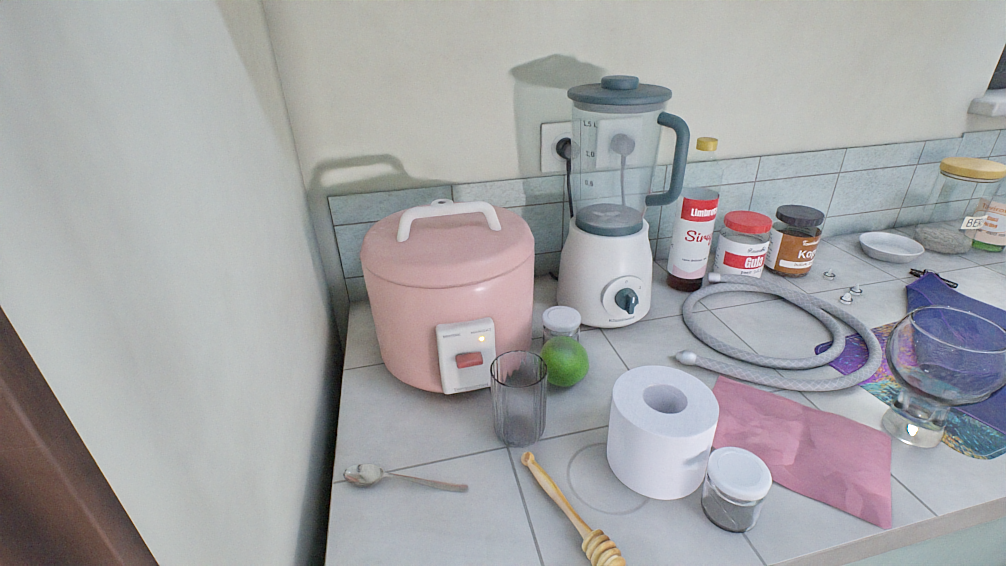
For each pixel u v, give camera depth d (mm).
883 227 1117
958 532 620
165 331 293
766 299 865
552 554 468
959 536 627
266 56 637
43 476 188
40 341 196
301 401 581
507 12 733
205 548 306
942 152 1056
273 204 574
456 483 540
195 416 316
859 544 478
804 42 870
